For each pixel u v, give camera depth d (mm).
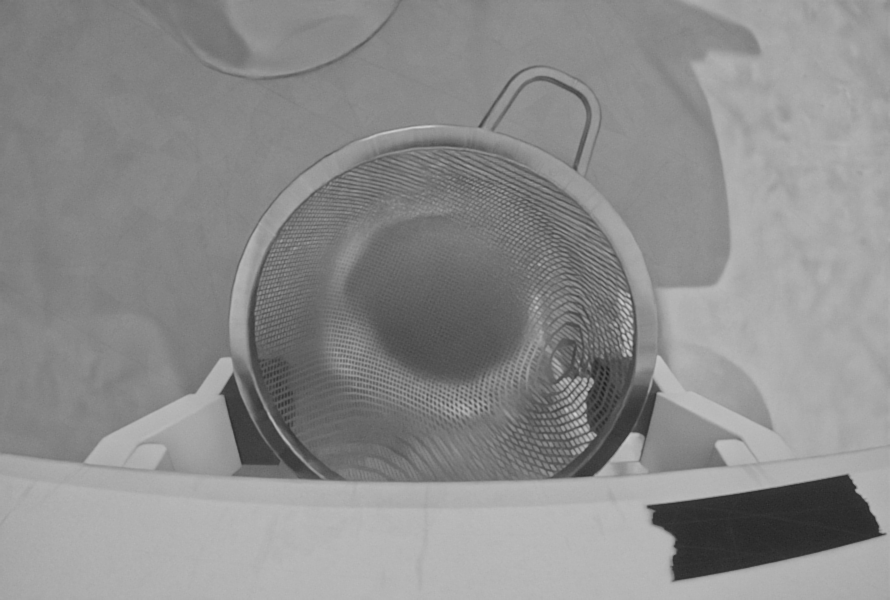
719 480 62
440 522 57
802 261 127
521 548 54
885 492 56
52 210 116
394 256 121
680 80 123
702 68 124
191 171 118
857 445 130
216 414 94
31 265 116
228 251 119
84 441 119
